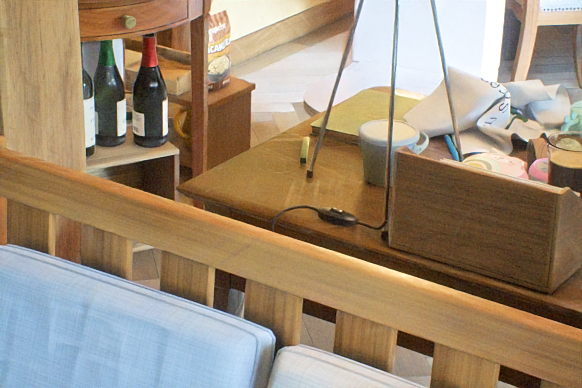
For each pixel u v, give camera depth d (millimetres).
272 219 2320
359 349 1911
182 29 4826
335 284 1896
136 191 2068
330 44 5450
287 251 1926
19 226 2196
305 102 3705
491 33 3905
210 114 4246
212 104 4224
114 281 2052
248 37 5243
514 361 1779
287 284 1938
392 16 3965
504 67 5265
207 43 3754
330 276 1898
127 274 2104
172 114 4798
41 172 2133
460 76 2578
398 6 2189
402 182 2171
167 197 3951
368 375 1834
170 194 3930
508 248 2110
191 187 2403
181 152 4385
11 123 2275
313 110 3662
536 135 2573
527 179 2327
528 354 1767
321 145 2566
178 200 3920
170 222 2023
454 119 2368
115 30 3494
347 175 2454
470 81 2569
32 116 2309
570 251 2120
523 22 4506
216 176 2439
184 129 4378
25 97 2285
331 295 1904
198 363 1923
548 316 2132
